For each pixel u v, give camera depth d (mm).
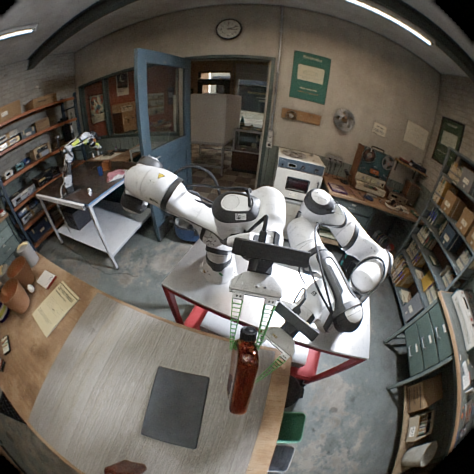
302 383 1093
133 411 441
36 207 1849
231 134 3675
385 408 764
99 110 2781
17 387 293
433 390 490
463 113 527
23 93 1089
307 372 1033
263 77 4370
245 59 1563
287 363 634
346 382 1073
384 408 768
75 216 1909
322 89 1537
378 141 1661
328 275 480
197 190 3319
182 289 870
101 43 1457
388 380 972
